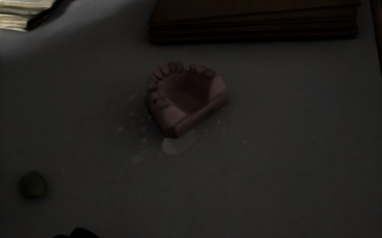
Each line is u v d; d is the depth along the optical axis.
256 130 0.346
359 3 0.411
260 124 0.350
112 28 0.497
